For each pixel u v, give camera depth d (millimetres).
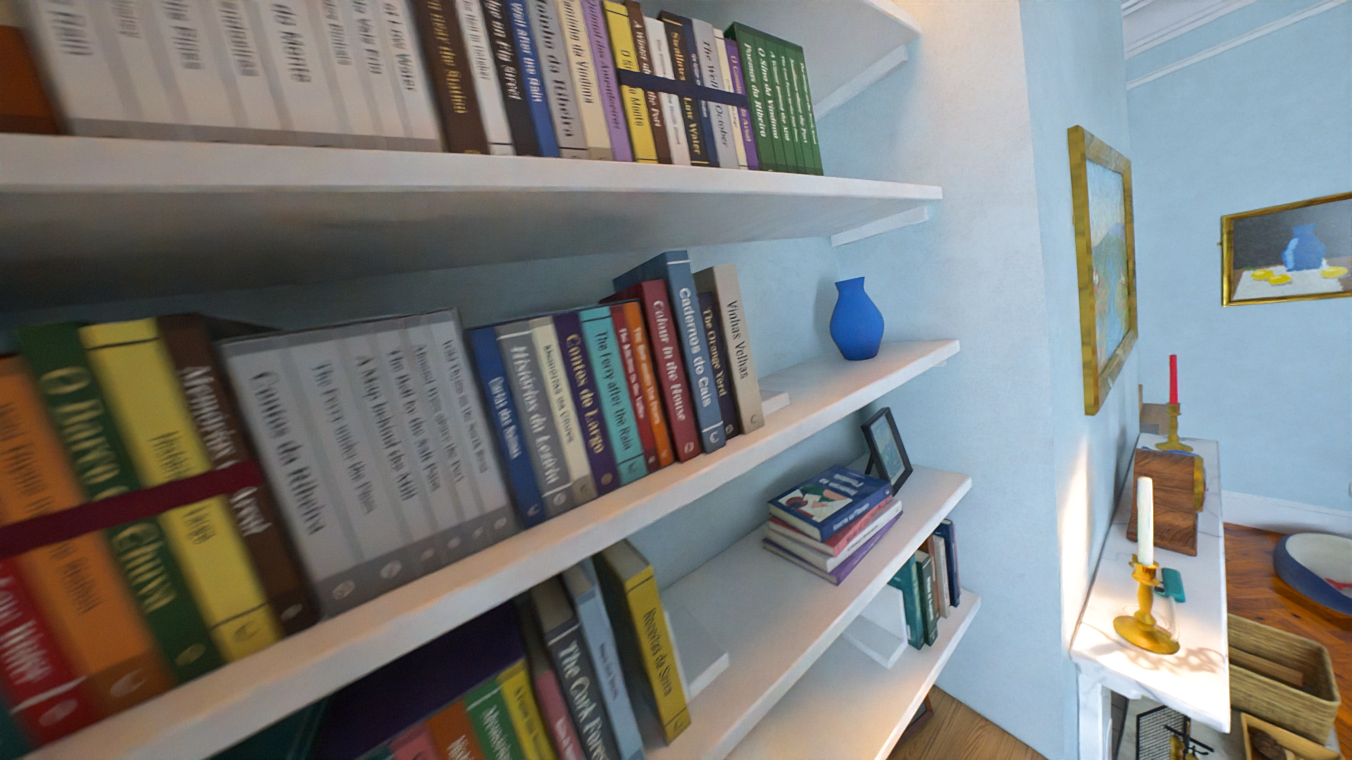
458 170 258
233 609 225
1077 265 777
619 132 375
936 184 715
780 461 819
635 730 372
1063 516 714
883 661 723
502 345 316
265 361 234
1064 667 743
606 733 363
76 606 191
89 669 193
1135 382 1427
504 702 314
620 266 605
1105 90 1043
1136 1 1803
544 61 333
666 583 654
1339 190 1611
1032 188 602
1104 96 1030
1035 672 774
